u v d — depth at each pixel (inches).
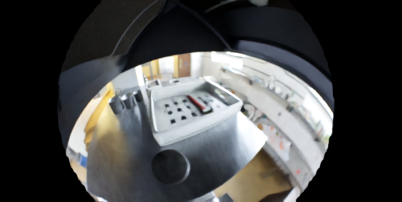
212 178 6.05
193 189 4.98
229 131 11.56
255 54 17.63
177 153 7.02
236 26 17.44
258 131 11.16
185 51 23.03
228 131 11.56
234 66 83.94
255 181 36.26
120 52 8.85
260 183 32.14
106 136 7.39
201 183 5.59
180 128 8.48
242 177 44.09
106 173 2.81
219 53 111.52
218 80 105.75
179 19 15.14
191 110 14.87
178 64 148.33
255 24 11.04
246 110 70.54
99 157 3.86
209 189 4.96
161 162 5.93
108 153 5.39
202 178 6.09
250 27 13.61
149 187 4.28
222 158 8.06
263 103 61.45
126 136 8.90
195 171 6.78
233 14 12.80
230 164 7.29
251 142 9.56
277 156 28.35
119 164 5.07
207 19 17.77
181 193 4.48
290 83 31.03
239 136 10.69
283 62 11.24
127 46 10.18
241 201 23.05
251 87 71.19
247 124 12.69
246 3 5.45
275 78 39.61
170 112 14.51
